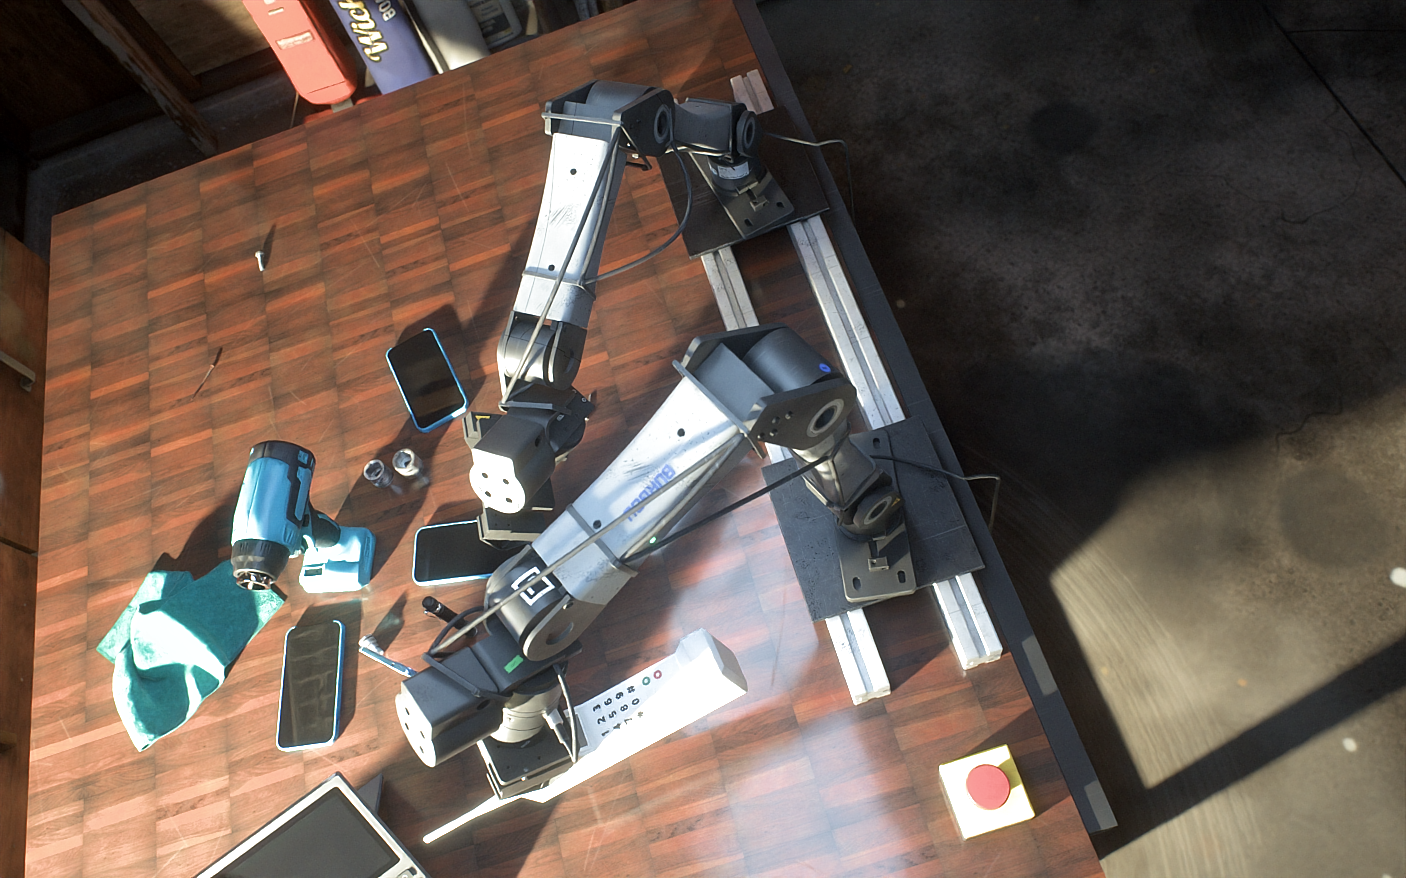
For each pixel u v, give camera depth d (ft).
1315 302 7.008
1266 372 6.872
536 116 5.110
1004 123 8.186
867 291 4.294
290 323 4.868
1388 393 6.642
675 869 3.475
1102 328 7.257
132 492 4.636
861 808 3.433
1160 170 7.704
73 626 4.396
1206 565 6.424
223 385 4.791
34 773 4.136
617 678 3.800
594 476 4.181
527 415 3.220
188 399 4.799
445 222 4.936
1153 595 6.414
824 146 8.466
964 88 8.418
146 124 10.066
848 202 8.176
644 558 2.491
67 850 3.965
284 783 3.897
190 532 4.477
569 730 2.903
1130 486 6.737
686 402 2.402
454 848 3.660
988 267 7.659
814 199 4.353
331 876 3.376
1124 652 6.309
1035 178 7.906
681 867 3.473
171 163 10.042
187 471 4.622
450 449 4.381
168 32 9.285
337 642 4.070
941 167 8.133
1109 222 7.607
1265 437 6.688
